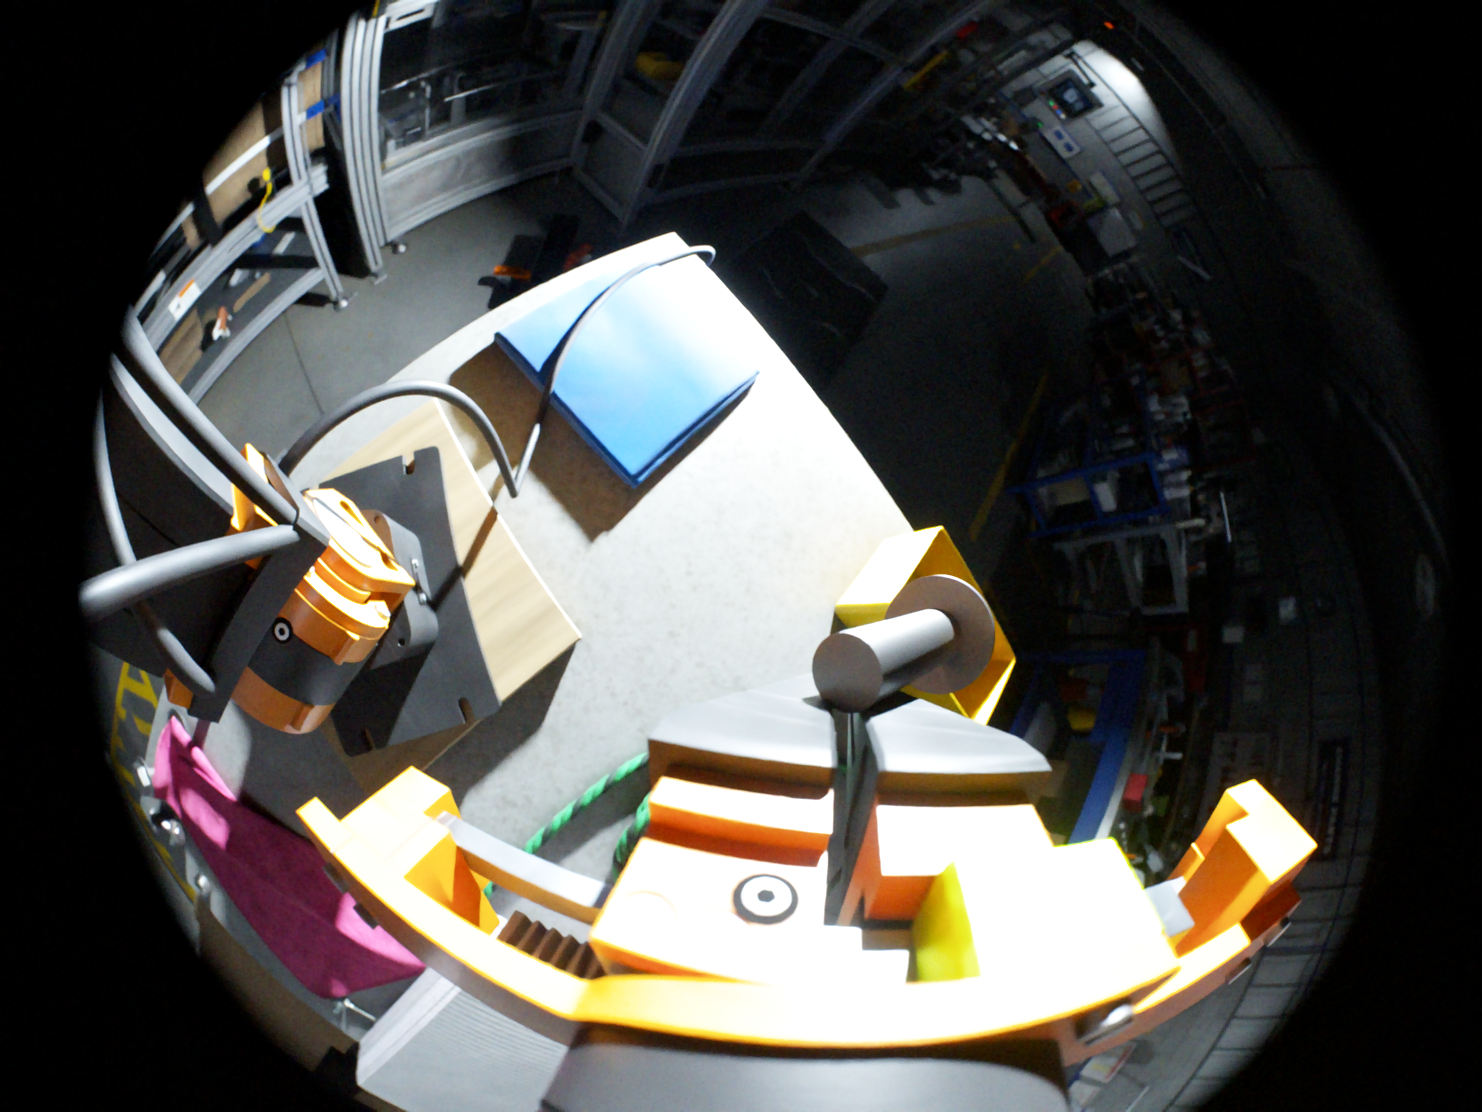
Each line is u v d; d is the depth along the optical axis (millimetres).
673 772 52
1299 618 2102
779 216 1615
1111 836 975
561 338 271
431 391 122
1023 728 1706
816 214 1749
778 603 358
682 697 308
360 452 191
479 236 943
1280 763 1408
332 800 157
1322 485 2248
